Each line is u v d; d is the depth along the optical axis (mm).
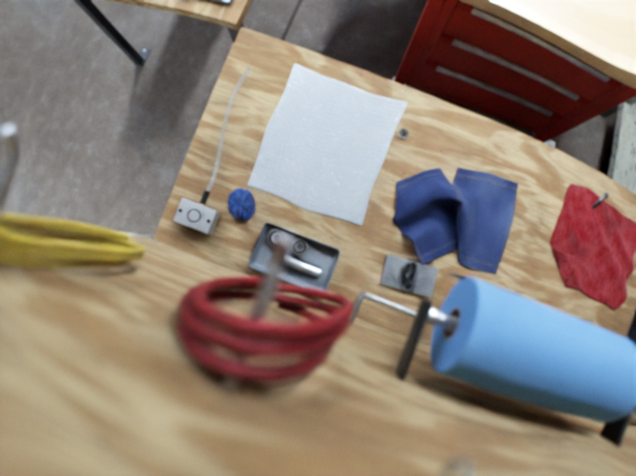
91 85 1919
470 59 1320
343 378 395
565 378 430
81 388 189
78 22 1933
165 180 1903
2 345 183
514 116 1595
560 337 438
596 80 1089
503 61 1234
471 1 983
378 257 995
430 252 983
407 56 1452
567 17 945
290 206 998
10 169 274
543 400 450
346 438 261
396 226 997
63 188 1900
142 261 593
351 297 991
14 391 153
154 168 1905
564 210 999
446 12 1118
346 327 394
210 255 993
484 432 379
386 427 307
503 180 999
